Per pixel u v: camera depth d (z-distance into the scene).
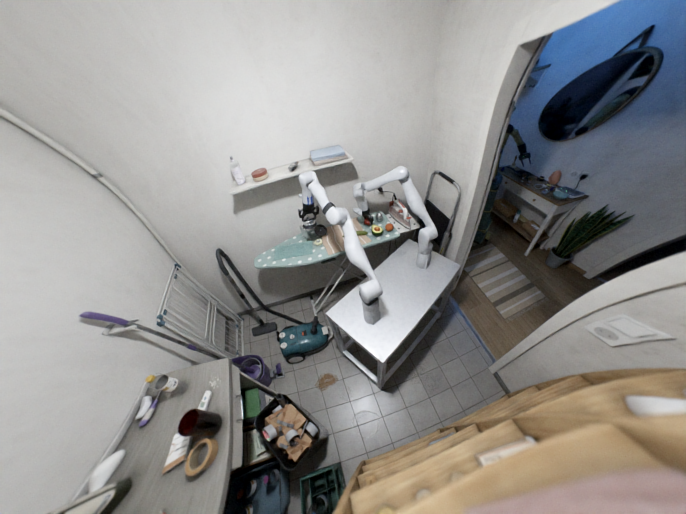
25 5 0.807
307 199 1.328
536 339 1.102
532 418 0.521
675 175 1.564
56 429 0.769
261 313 2.338
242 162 1.333
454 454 0.557
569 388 0.864
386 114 1.383
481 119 1.065
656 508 0.275
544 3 0.745
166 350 1.225
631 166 1.665
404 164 1.698
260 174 1.267
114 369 0.912
